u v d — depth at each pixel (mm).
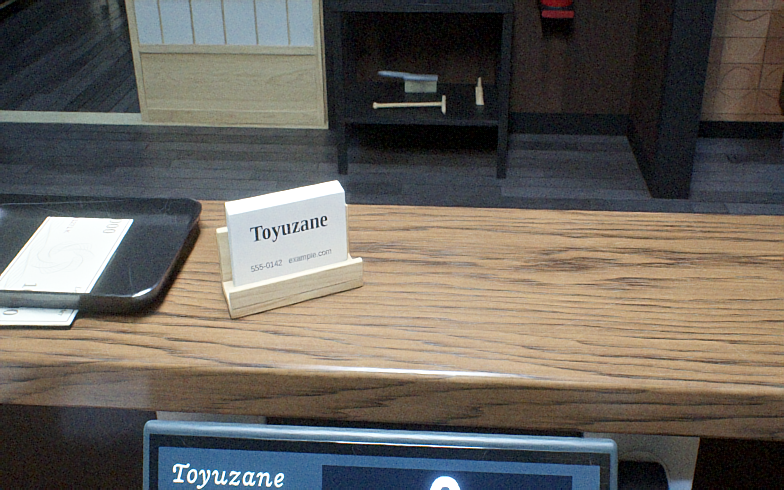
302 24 3784
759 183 3370
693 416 493
